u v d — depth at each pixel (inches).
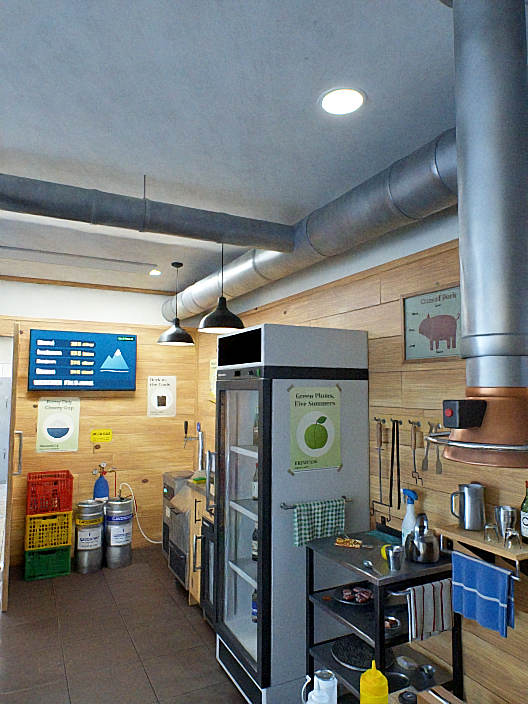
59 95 65.99
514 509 69.63
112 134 76.04
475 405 27.89
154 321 195.82
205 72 61.03
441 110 69.04
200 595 128.42
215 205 105.22
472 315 29.38
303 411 94.28
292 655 89.82
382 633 71.32
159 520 191.38
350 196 84.26
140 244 133.98
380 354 99.07
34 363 171.99
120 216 85.41
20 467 138.43
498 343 28.04
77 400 180.50
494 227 28.70
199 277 173.25
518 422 27.19
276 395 91.88
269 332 92.09
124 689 99.11
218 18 52.12
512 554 61.95
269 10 50.99
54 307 179.25
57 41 55.71
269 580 89.23
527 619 68.61
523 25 29.94
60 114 70.56
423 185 69.48
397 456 90.02
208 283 147.54
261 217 112.42
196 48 56.74
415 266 91.08
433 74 61.18
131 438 188.58
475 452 27.54
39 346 173.08
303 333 95.51
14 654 111.91
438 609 73.78
